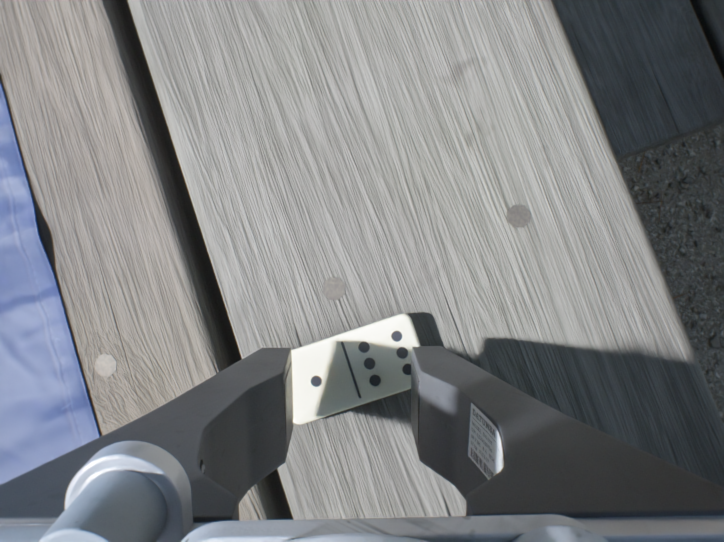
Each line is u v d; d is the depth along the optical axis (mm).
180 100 187
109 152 187
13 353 184
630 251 172
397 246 178
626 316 171
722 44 481
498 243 175
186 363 180
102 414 181
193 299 182
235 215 182
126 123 188
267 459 130
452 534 55
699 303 886
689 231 895
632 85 484
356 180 180
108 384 181
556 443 96
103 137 188
